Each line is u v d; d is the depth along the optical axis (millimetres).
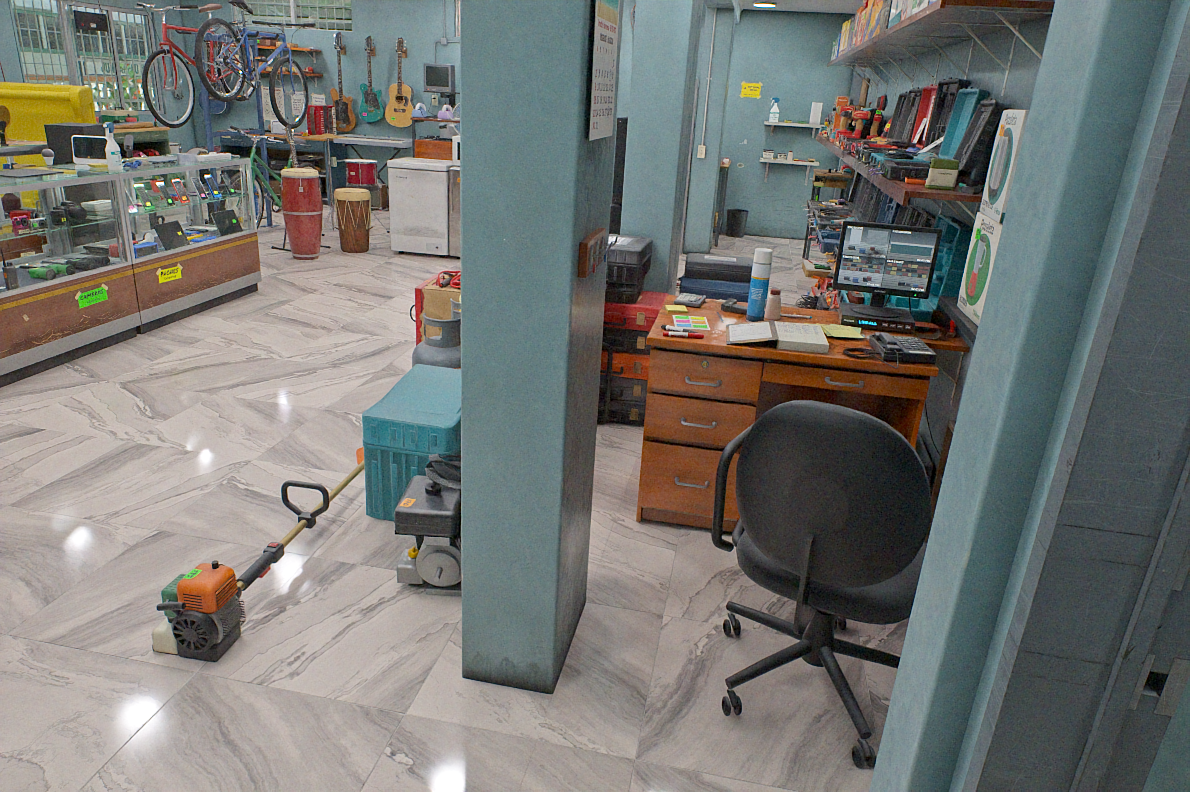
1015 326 815
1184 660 792
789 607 2598
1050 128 786
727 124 9245
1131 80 705
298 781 1855
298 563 2678
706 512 2946
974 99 3553
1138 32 692
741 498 1940
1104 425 732
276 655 2250
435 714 2074
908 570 2008
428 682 2183
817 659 2209
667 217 3940
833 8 8247
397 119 9780
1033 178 816
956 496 943
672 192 3895
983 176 3320
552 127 1657
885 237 2961
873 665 2352
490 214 1745
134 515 2905
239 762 1896
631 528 3013
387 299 5927
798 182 9307
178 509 2961
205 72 7167
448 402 2950
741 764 1975
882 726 2122
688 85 3869
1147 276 683
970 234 3223
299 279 6351
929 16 2975
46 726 1966
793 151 9204
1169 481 737
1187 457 726
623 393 3906
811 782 1934
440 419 2835
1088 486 754
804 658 2236
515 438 1920
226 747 1936
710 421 2822
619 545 2896
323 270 6688
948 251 3461
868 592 1914
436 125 9912
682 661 2322
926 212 4109
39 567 2577
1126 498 750
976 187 2857
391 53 9722
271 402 3965
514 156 1692
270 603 2468
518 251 1761
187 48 10204
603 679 2232
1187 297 683
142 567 2608
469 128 1691
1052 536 777
